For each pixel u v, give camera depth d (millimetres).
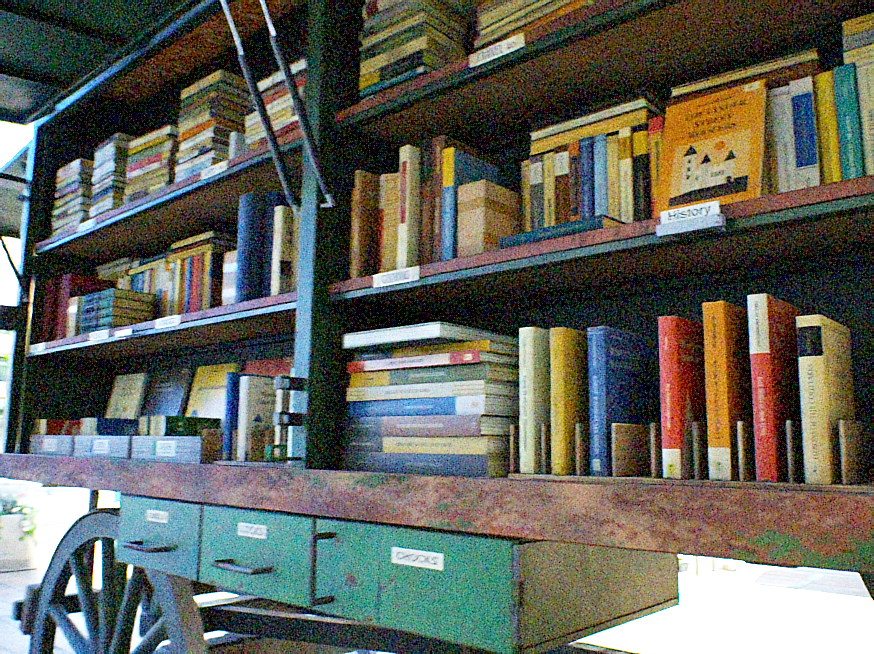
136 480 1480
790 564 669
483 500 906
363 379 1385
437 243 1321
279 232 1584
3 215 3306
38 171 2538
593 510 806
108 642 1974
